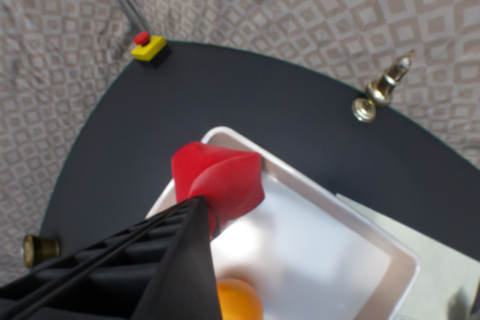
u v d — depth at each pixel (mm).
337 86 258
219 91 287
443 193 171
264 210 217
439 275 134
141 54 294
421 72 141
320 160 226
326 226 198
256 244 205
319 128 240
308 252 192
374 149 217
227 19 248
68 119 285
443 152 190
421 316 120
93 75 298
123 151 283
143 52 293
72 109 285
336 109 246
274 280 187
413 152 203
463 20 62
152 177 257
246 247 206
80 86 280
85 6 189
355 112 236
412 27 106
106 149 294
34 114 201
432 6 74
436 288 128
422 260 151
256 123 257
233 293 138
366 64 195
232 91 283
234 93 281
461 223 147
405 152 206
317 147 232
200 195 100
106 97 349
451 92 125
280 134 246
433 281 134
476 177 158
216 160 162
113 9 245
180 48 352
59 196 286
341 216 178
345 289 166
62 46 196
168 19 296
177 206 81
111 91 353
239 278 194
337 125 238
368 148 219
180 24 302
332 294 167
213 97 285
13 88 144
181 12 265
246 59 304
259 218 215
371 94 185
